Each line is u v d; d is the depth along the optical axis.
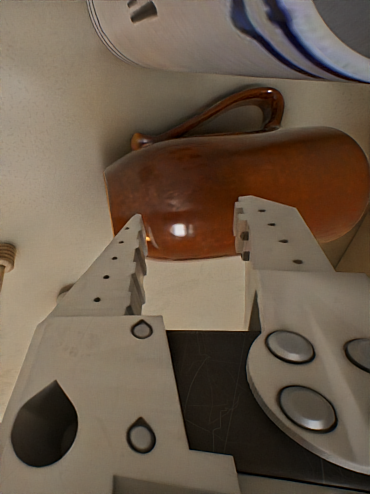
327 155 0.123
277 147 0.127
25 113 0.164
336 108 0.184
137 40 0.095
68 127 0.173
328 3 0.088
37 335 0.065
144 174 0.134
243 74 0.072
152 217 0.133
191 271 0.294
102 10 0.108
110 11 0.099
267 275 0.055
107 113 0.169
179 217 0.129
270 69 0.057
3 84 0.152
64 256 0.255
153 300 0.326
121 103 0.166
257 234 0.079
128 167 0.142
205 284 0.315
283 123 0.187
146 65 0.127
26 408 0.051
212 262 0.287
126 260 0.086
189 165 0.128
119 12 0.090
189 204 0.126
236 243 0.097
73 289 0.080
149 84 0.161
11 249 0.231
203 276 0.303
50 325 0.063
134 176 0.137
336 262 0.314
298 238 0.074
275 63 0.053
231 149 0.129
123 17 0.090
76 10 0.134
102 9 0.107
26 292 0.287
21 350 0.377
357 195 0.123
